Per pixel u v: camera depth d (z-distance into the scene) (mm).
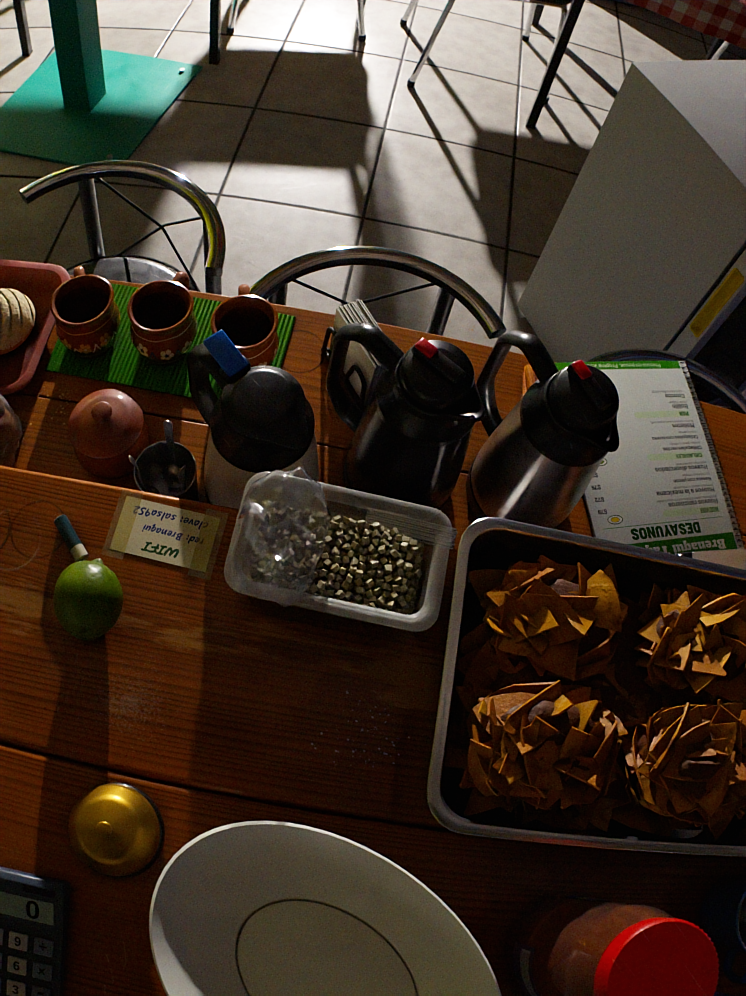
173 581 751
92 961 628
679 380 1108
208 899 583
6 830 653
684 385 1107
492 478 914
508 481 889
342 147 2192
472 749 632
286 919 598
